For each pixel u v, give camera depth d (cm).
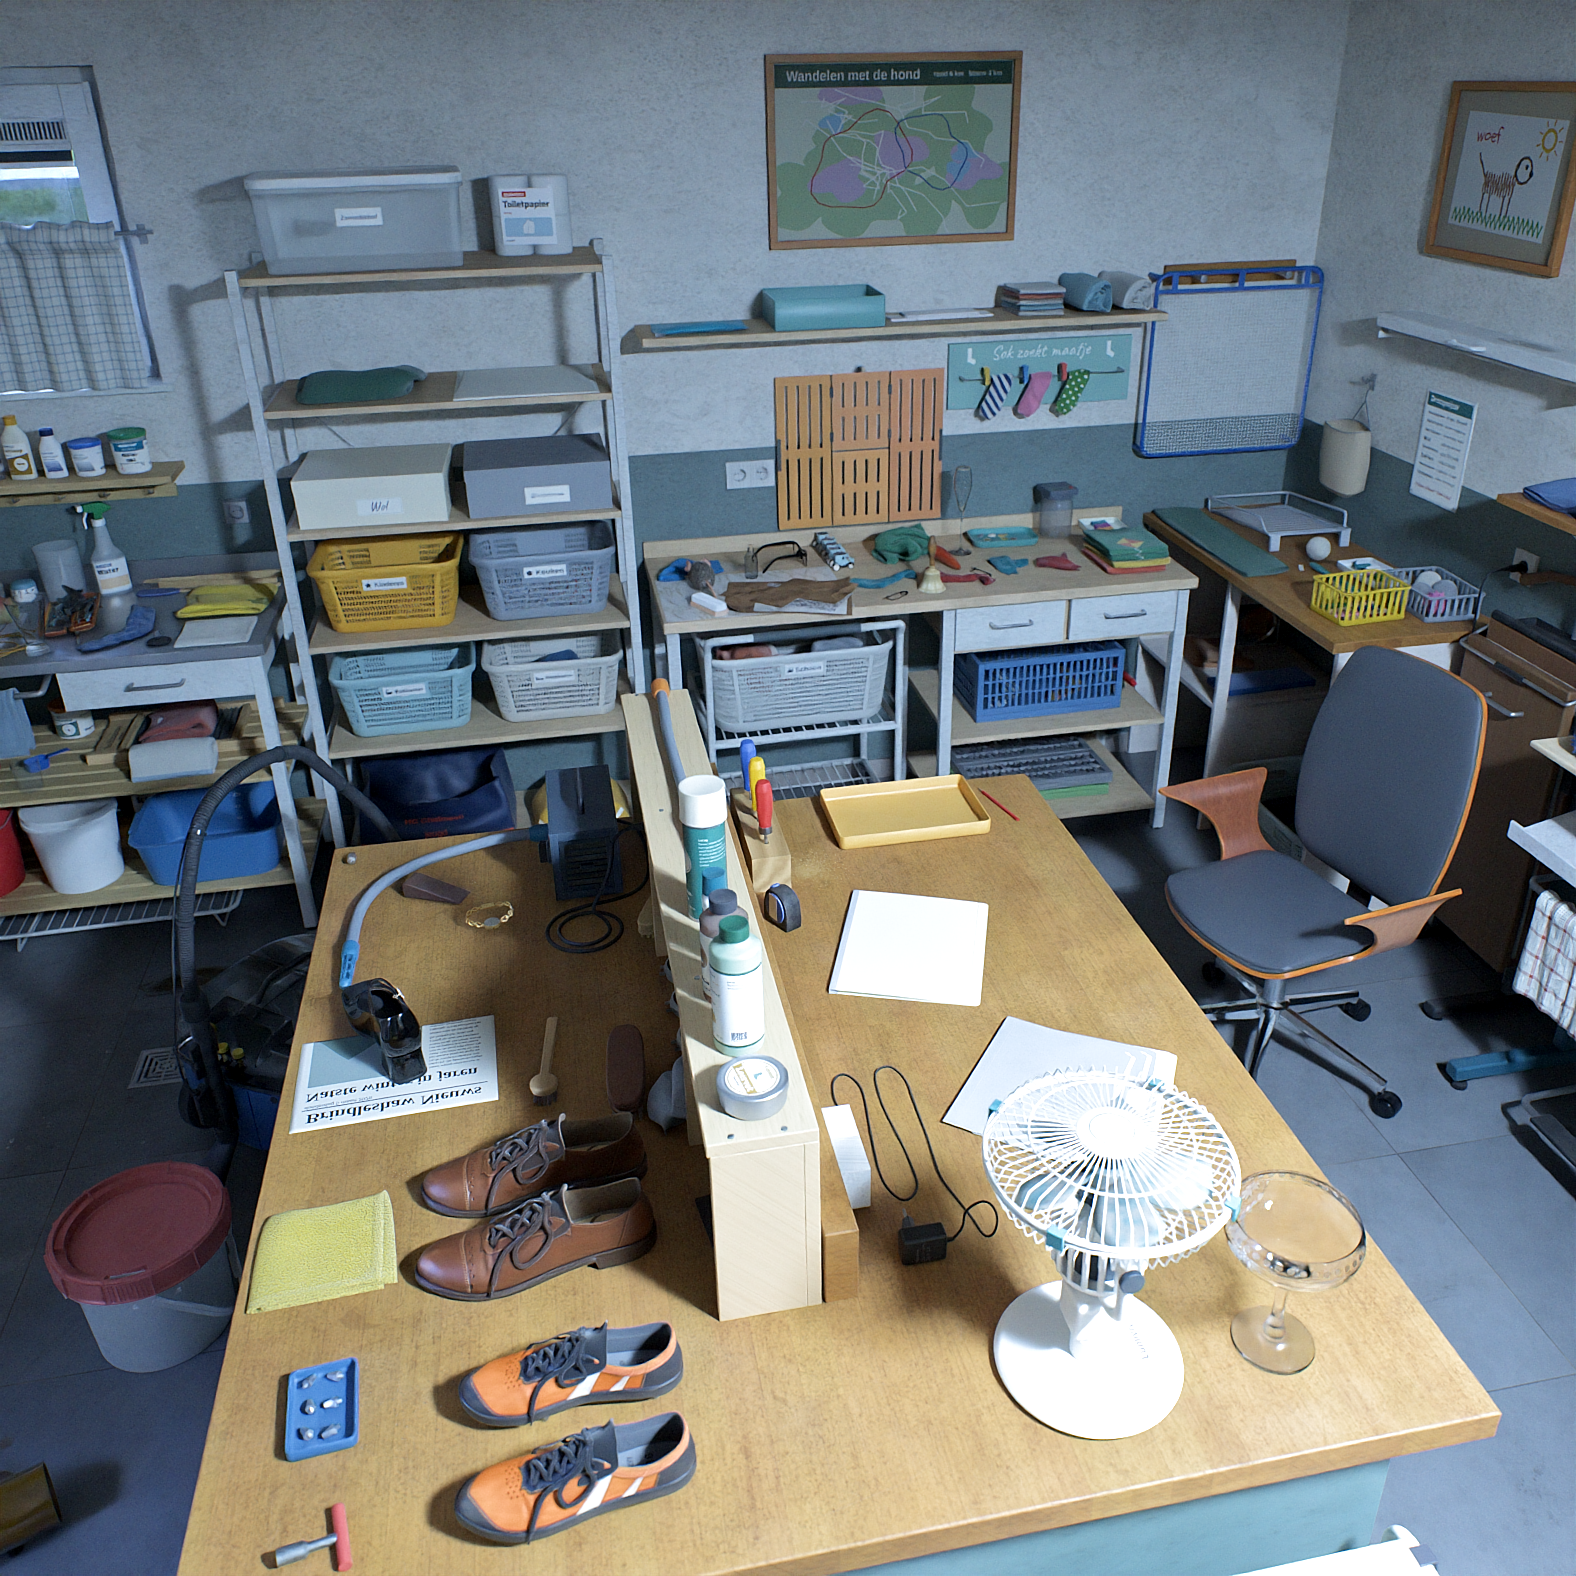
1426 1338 158.4
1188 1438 147.4
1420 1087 331.8
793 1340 159.5
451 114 366.6
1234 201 418.3
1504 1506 235.6
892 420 424.7
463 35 359.2
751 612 383.8
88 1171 313.4
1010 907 240.8
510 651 423.1
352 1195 181.3
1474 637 346.7
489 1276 164.8
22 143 357.7
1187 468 453.8
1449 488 377.3
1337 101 411.0
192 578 401.4
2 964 387.4
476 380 377.9
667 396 410.1
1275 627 465.8
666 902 193.9
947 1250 171.3
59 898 386.1
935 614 419.7
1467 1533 231.4
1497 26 342.0
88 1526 236.4
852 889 246.8
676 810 217.9
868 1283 166.8
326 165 366.0
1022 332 423.0
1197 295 419.3
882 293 388.0
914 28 379.8
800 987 220.8
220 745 392.1
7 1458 248.4
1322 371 433.2
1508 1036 348.5
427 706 397.9
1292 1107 326.2
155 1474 245.0
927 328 390.3
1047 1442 147.2
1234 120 407.8
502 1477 138.8
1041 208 407.8
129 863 402.8
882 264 405.7
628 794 451.3
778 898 233.4
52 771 383.5
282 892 419.3
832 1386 153.9
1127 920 236.5
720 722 412.5
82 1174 312.5
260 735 395.3
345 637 383.5
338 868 256.2
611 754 457.6
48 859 381.9
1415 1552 150.2
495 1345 159.6
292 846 387.5
